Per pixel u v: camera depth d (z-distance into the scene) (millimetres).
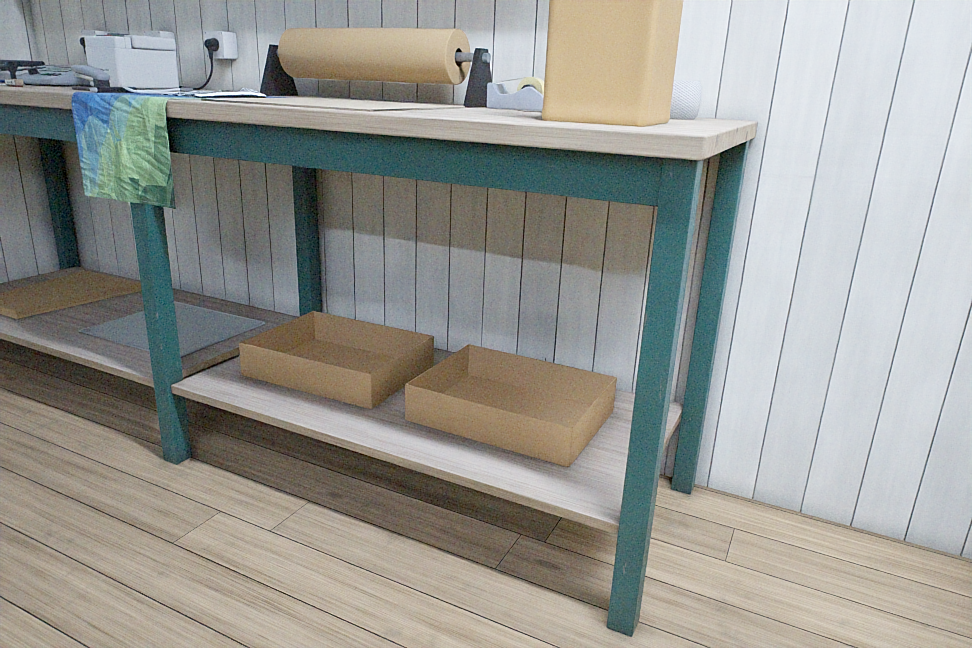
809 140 1454
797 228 1512
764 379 1635
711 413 1718
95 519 1557
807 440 1629
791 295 1567
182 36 2156
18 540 1479
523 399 1703
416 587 1388
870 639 1300
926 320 1448
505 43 1693
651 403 1133
